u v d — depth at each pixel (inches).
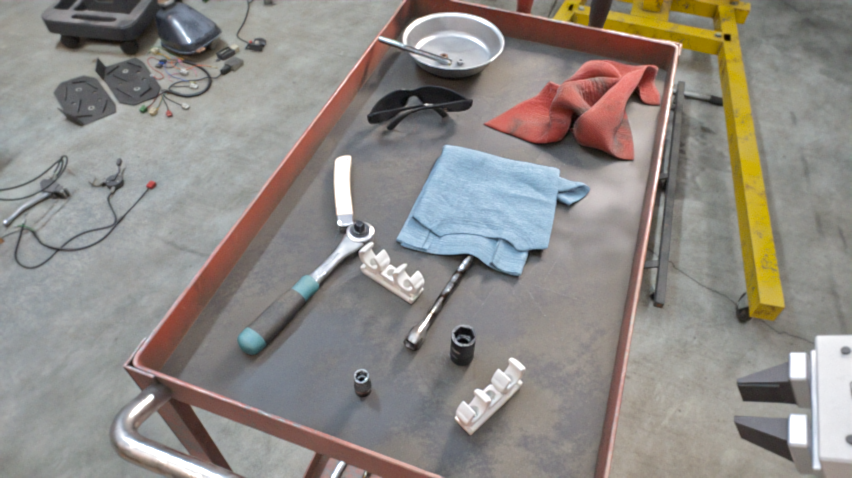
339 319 25.15
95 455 53.46
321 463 47.99
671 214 68.71
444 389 23.23
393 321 25.14
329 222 28.57
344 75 90.12
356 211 29.05
